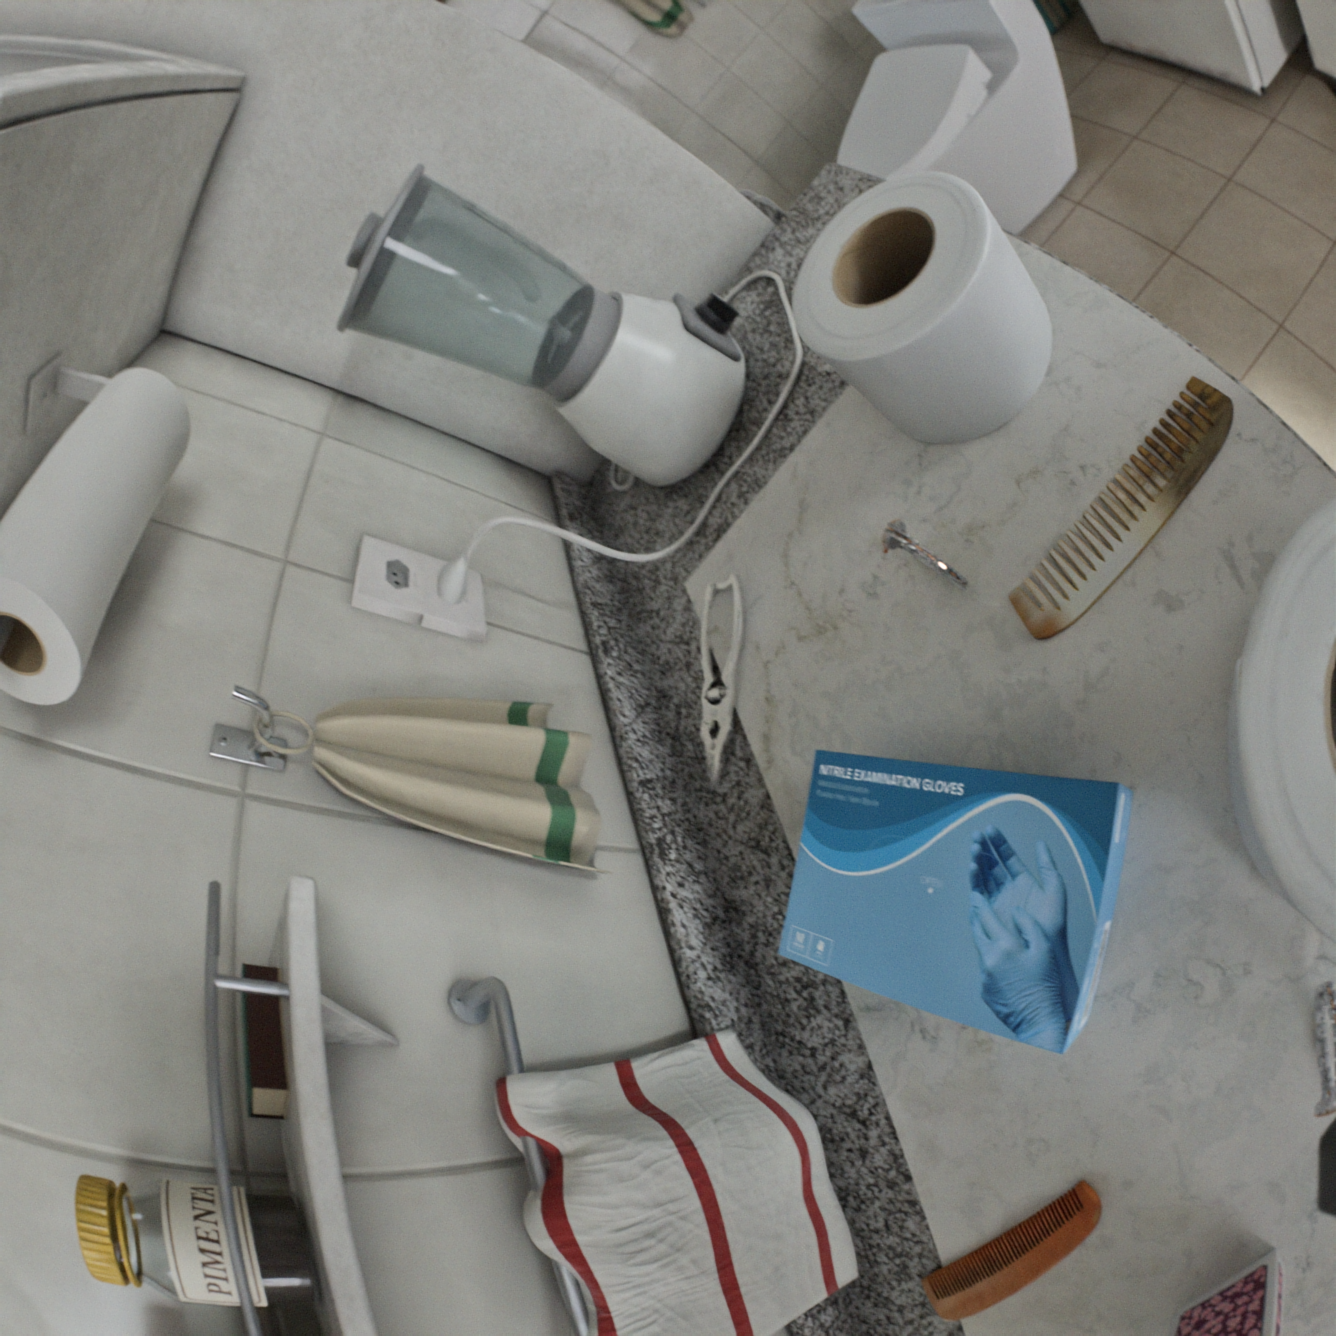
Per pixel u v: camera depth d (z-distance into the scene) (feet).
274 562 1.338
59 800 0.677
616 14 3.932
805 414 1.631
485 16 3.629
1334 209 1.470
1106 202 3.212
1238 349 2.418
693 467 1.900
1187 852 0.703
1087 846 0.713
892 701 1.243
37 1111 0.374
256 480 1.448
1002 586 1.084
